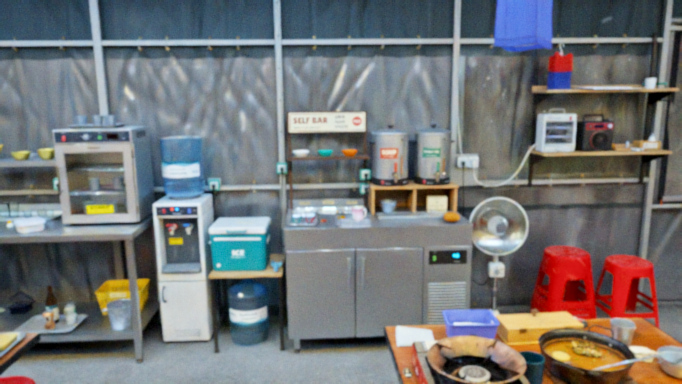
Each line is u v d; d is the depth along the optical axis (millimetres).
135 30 3438
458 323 1886
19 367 3153
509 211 3515
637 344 1820
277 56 3463
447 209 3540
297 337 3188
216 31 3468
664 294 4034
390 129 3383
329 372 3054
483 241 3533
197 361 3201
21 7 3371
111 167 3237
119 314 3175
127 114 3536
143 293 3477
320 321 3177
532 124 3626
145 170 3358
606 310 3608
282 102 3521
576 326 1836
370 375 3016
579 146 3530
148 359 3232
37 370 3115
